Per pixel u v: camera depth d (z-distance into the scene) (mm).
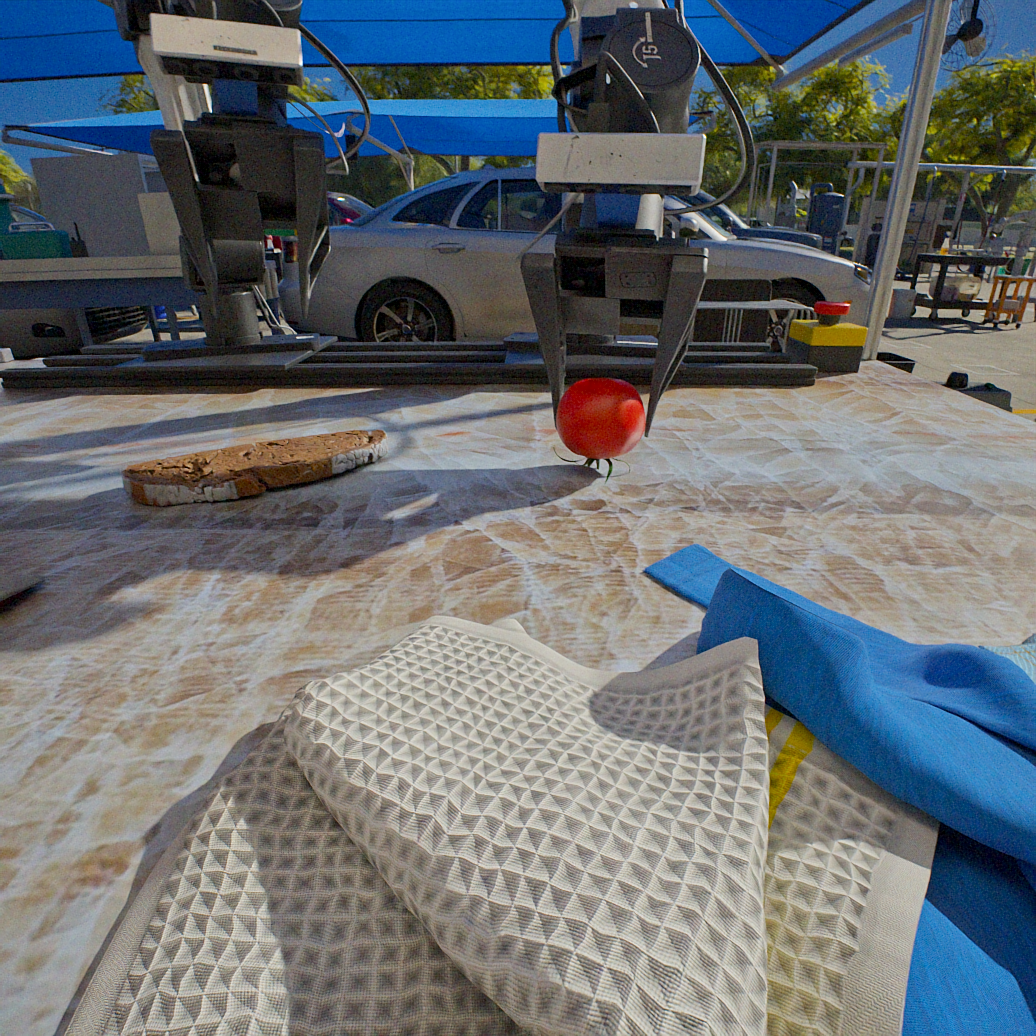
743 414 566
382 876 141
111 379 677
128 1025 121
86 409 592
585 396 395
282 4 405
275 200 482
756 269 4361
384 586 293
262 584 294
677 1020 96
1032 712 182
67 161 4172
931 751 158
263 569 307
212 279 446
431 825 141
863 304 4568
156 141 386
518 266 4383
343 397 626
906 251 17468
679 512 369
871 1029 112
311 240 451
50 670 235
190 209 420
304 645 251
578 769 156
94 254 4443
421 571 306
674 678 195
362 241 4336
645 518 361
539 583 295
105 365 743
